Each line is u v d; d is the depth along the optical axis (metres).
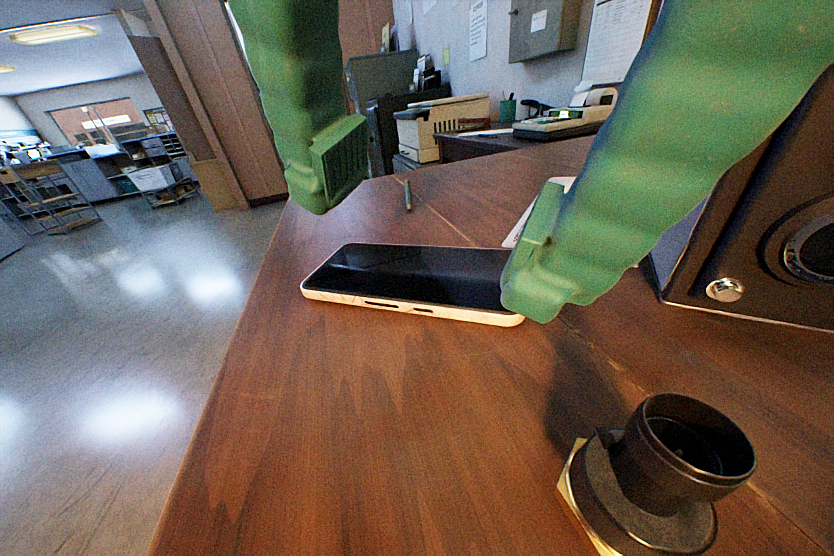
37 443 0.979
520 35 1.185
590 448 0.074
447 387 0.130
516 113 1.472
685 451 0.059
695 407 0.056
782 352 0.119
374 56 2.433
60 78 7.359
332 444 0.115
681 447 0.060
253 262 2.089
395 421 0.120
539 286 0.106
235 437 0.123
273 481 0.105
